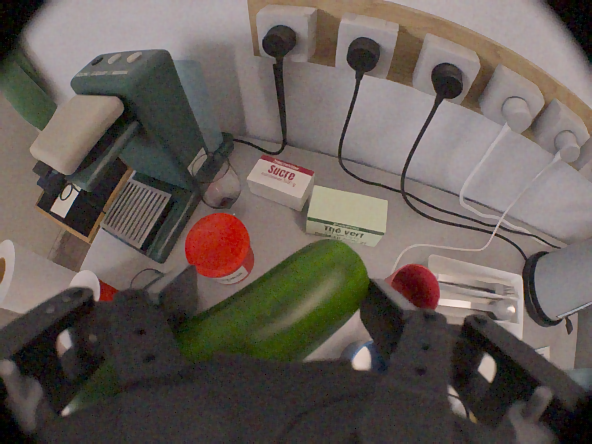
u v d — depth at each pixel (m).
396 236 0.463
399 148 0.467
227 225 0.379
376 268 0.439
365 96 0.388
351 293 0.095
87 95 0.251
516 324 0.352
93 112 0.228
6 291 0.192
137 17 0.316
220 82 0.448
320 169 0.526
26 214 0.977
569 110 0.199
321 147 0.545
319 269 0.095
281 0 0.257
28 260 0.241
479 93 0.278
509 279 0.403
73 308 0.050
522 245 0.449
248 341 0.084
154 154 0.369
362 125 0.450
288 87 0.421
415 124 0.401
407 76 0.309
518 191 0.417
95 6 0.279
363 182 0.512
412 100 0.360
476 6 0.182
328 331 0.093
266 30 0.270
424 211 0.485
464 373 0.064
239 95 0.470
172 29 0.342
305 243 0.460
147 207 0.449
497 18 0.179
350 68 0.292
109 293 0.346
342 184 0.510
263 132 0.557
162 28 0.341
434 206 0.483
